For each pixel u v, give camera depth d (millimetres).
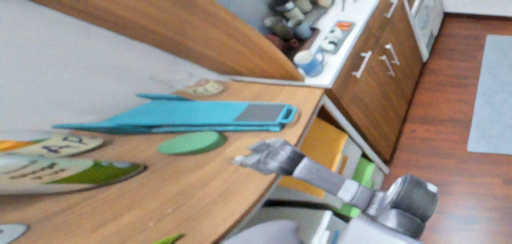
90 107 1074
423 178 1869
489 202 1788
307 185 1191
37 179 906
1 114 1024
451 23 2721
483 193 1819
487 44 2566
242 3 1267
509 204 1783
